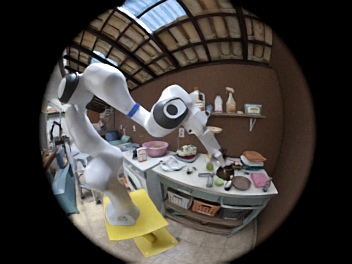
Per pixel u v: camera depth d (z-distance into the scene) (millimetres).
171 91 243
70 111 112
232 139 790
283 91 309
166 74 1221
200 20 294
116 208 194
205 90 888
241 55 589
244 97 666
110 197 185
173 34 554
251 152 580
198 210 536
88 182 103
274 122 487
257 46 290
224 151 764
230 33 347
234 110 649
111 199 188
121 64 987
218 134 870
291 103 219
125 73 1222
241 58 619
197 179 500
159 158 910
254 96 597
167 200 709
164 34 545
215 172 562
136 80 1498
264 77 462
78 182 484
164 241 336
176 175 553
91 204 443
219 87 798
